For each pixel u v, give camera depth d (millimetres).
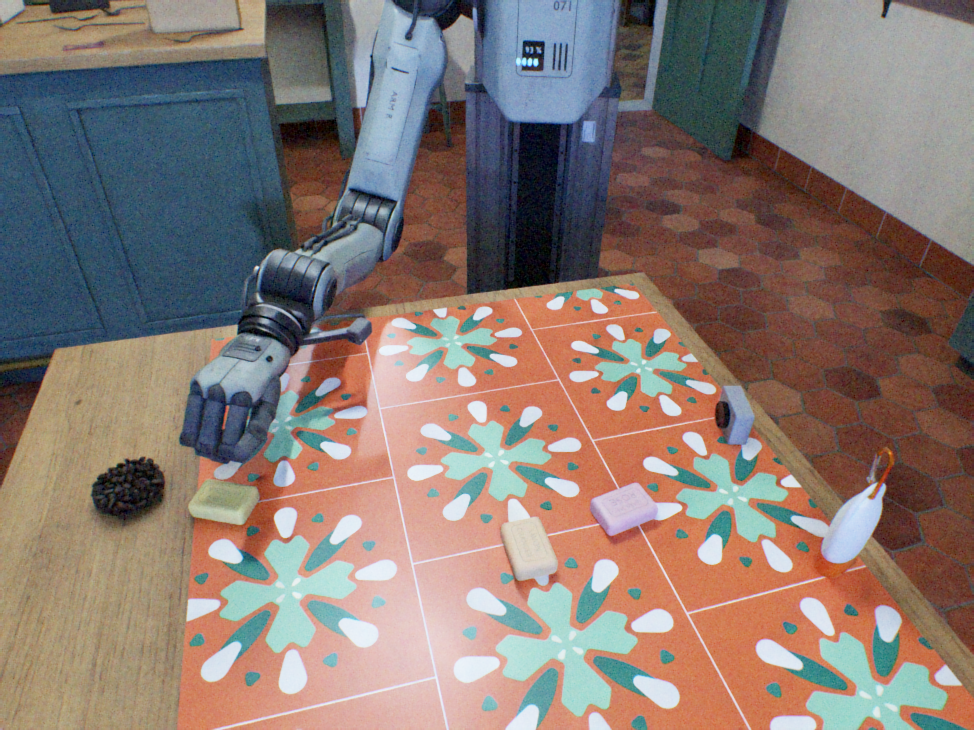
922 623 553
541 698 498
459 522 628
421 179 3228
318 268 713
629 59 5151
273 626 540
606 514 615
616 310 918
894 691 504
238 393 595
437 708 491
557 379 797
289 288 705
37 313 1817
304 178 3218
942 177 2475
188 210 1764
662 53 3933
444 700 496
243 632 535
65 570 579
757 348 2186
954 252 2474
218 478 665
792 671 517
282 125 3652
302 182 3184
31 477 663
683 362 828
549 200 1256
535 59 930
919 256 2630
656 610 558
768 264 2631
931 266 2583
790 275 2567
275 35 3382
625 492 636
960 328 2009
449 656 523
